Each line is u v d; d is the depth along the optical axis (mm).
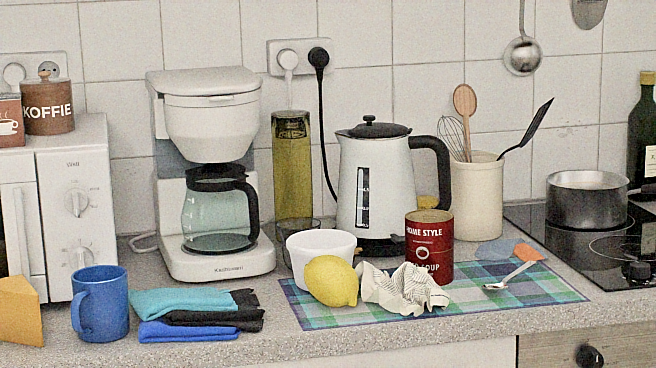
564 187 1987
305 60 2005
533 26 2131
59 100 1722
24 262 1593
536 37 2138
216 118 1702
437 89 2120
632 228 1992
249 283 1767
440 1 2078
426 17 2080
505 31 2121
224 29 2003
